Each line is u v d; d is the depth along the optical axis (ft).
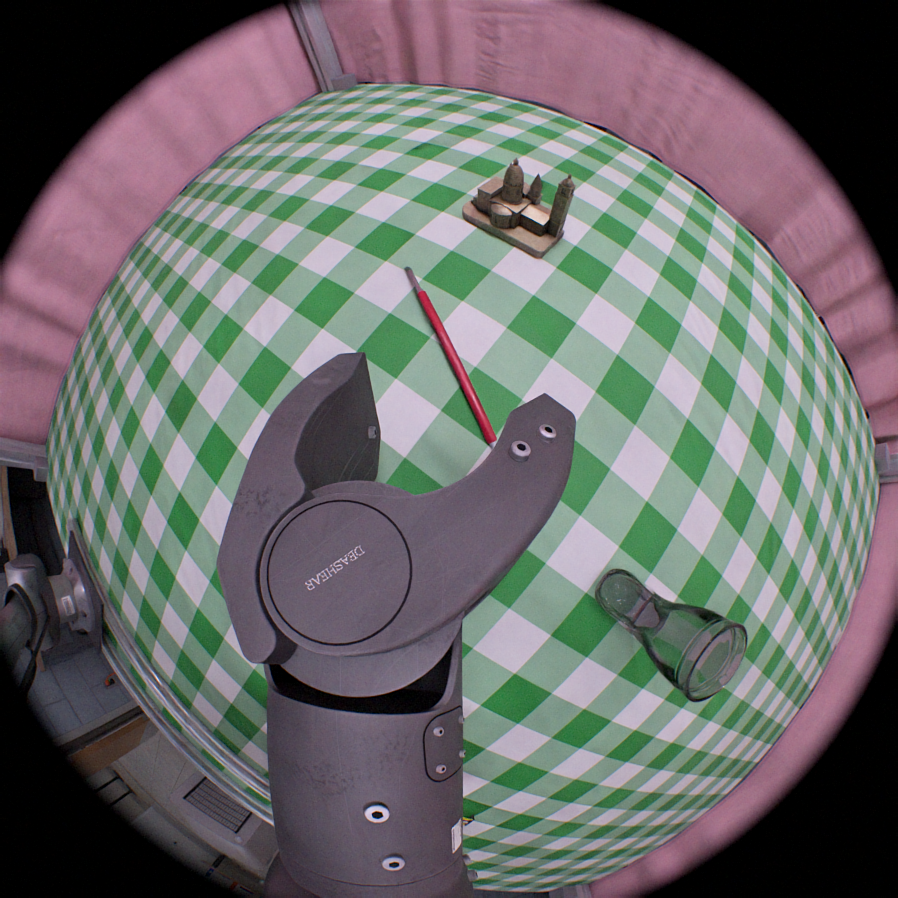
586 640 0.585
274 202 0.788
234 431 0.693
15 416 0.516
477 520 0.254
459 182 0.731
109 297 0.875
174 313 0.769
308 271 0.726
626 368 0.639
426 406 0.661
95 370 0.812
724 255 0.649
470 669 0.598
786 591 0.520
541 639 0.594
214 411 0.705
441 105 0.818
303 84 0.831
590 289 0.664
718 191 0.624
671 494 0.603
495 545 0.241
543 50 0.425
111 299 0.867
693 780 0.443
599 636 0.583
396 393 0.669
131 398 0.752
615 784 0.502
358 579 0.223
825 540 0.508
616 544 0.603
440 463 0.648
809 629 0.468
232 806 1.792
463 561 0.234
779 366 0.597
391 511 0.257
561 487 0.284
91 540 0.723
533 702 0.576
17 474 1.865
